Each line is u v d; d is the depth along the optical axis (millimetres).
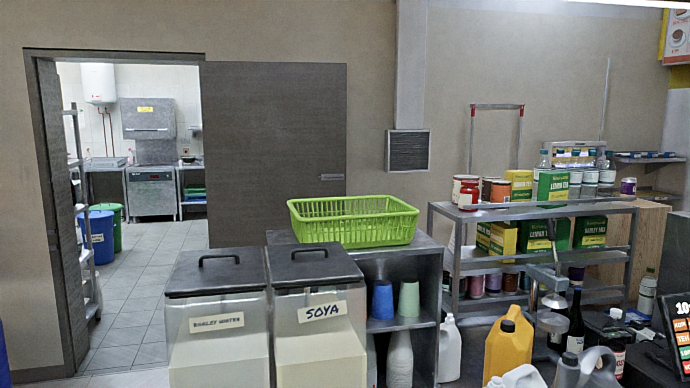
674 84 3601
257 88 2813
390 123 3164
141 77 7107
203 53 2828
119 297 4237
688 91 3491
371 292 1542
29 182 2709
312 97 2856
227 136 2853
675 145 3614
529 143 3453
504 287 1868
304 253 1100
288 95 2839
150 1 2673
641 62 3547
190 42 2767
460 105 3261
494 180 1785
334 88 2858
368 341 1444
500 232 1753
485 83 3273
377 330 1379
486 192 1845
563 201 1719
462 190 1702
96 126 7088
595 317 1727
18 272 2791
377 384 1530
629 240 1842
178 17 2725
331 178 2967
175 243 5903
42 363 2930
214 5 2758
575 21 3345
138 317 3839
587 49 3413
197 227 6684
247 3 2799
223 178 2903
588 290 1831
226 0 2768
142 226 6723
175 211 6926
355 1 2948
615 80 3523
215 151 2864
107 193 7315
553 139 3496
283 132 2881
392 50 3068
